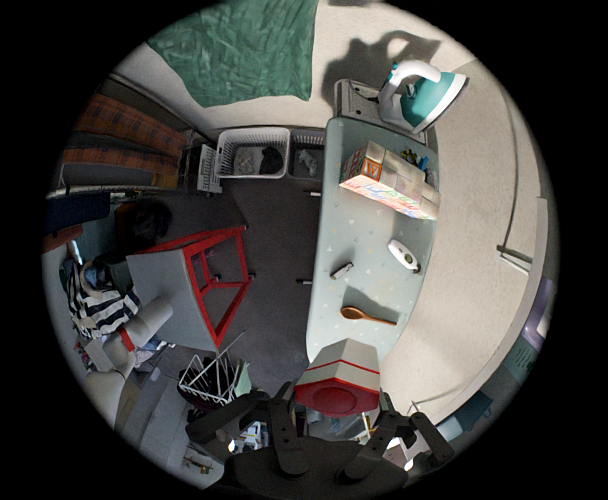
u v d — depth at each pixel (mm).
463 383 149
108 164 197
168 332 478
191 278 450
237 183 1098
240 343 1460
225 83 314
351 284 383
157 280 420
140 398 877
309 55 219
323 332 417
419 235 361
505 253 139
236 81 318
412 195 217
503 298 130
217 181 995
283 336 1446
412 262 351
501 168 116
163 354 1553
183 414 1140
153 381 1424
